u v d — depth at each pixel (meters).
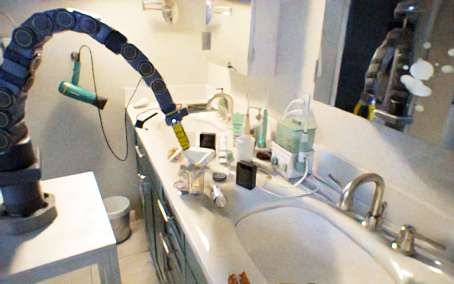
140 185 1.506
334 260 0.875
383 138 0.856
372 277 0.755
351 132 0.962
